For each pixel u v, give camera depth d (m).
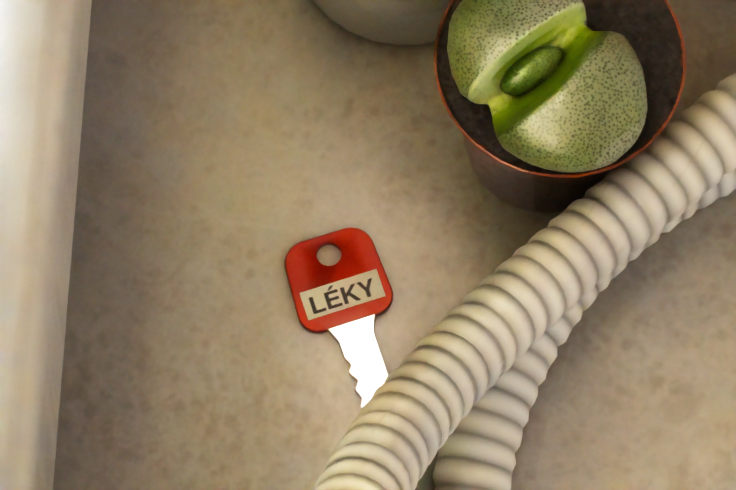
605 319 0.497
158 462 0.489
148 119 0.513
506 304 0.450
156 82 0.516
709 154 0.471
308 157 0.510
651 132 0.458
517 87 0.450
